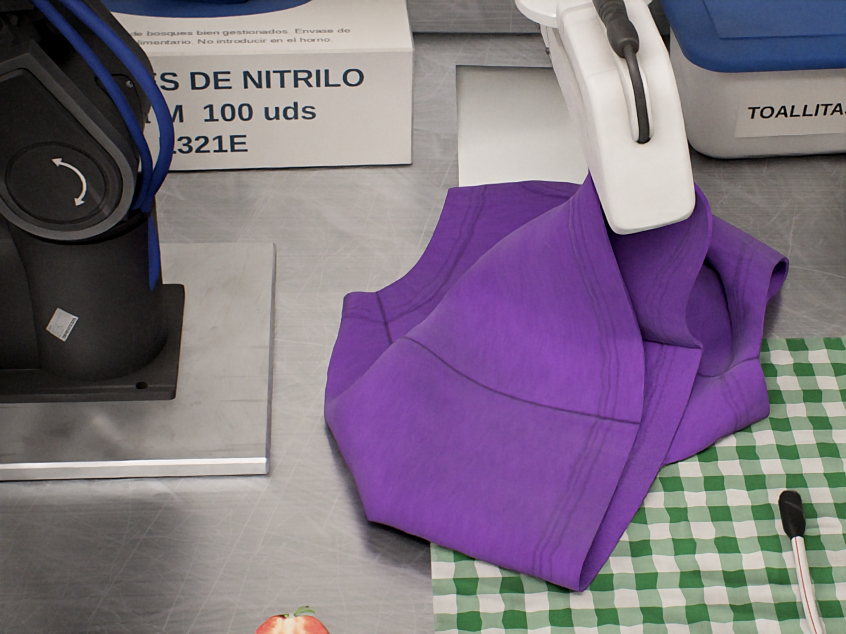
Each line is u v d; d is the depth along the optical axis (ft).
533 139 3.466
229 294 2.987
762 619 2.568
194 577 2.553
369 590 2.559
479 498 2.623
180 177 3.285
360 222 3.222
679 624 2.549
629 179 2.374
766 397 2.864
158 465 2.678
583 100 2.385
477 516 2.593
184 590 2.533
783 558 2.663
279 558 2.593
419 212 3.259
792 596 2.606
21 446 2.679
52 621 2.473
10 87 2.408
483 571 2.597
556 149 3.446
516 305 2.942
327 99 3.253
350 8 3.309
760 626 2.558
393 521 2.599
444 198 3.298
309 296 3.052
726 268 2.991
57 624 2.469
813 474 2.805
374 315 2.970
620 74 2.309
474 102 3.550
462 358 2.881
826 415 2.916
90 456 2.674
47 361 2.766
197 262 3.045
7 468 2.648
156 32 3.194
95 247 2.626
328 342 2.965
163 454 2.688
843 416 2.917
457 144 3.435
